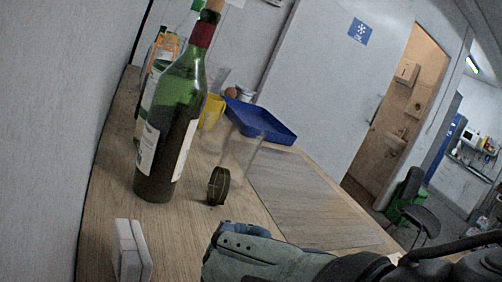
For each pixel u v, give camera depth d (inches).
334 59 67.05
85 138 10.11
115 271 9.71
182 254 13.12
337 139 79.06
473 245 3.08
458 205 168.65
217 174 19.85
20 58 1.97
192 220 16.13
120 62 23.38
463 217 163.53
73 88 5.41
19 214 2.57
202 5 18.15
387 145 127.32
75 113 6.49
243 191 22.00
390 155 134.07
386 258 4.90
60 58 3.60
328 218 22.83
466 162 178.23
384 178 134.15
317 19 60.61
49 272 4.22
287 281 5.18
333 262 5.09
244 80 64.02
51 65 3.21
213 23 13.63
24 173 2.78
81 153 9.55
